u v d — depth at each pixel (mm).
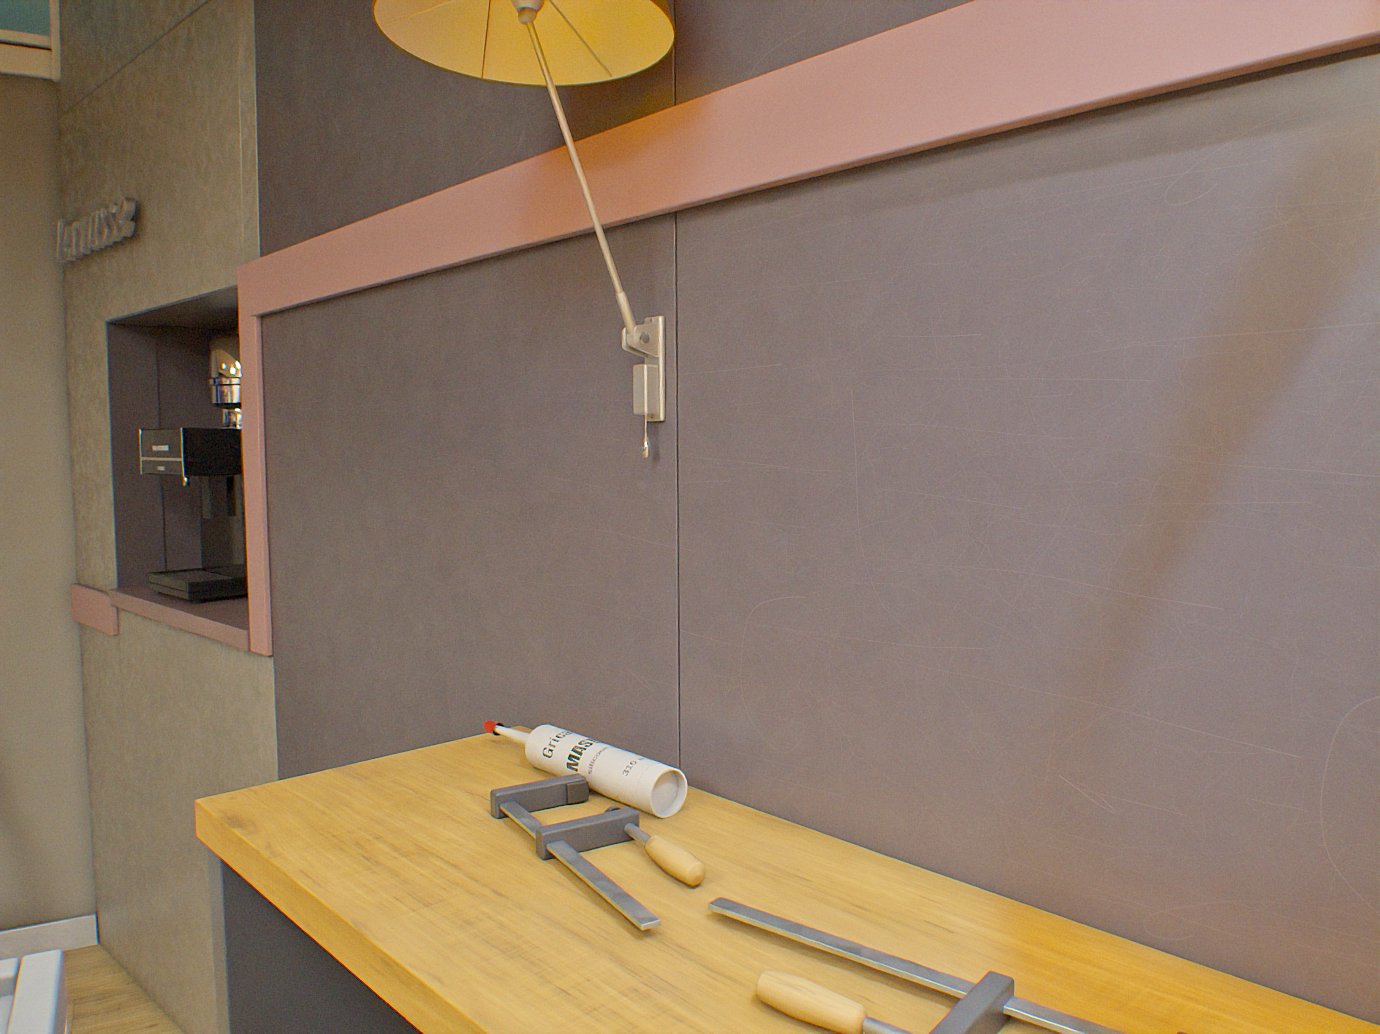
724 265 998
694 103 991
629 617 1134
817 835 934
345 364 1627
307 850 902
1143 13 673
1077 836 759
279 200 1791
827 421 914
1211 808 687
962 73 776
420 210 1391
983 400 799
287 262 1733
